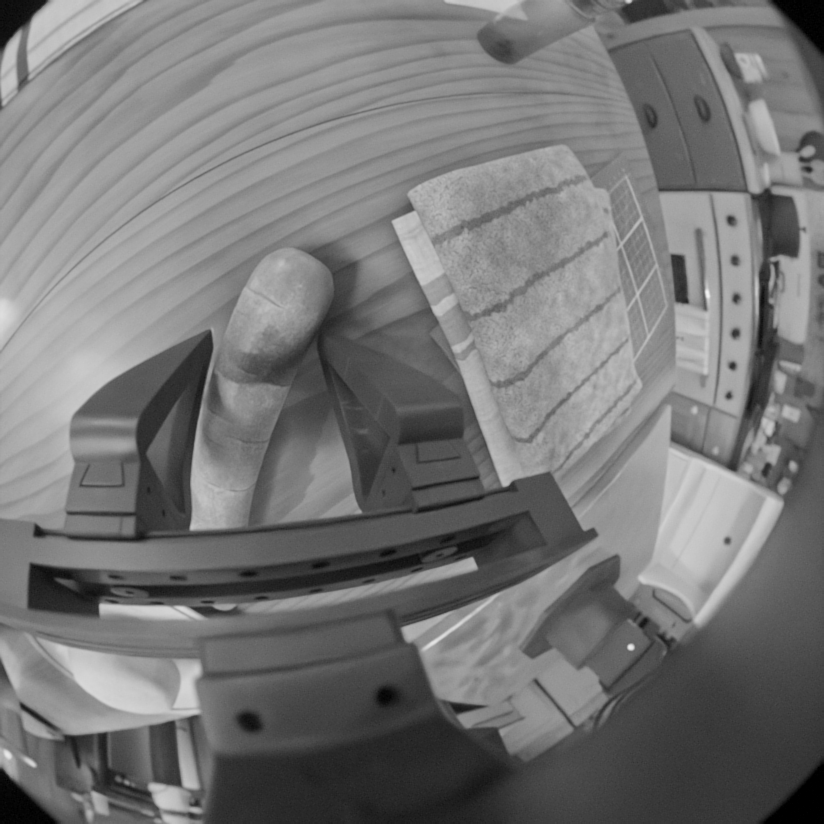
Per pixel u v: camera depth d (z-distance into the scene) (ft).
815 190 1.259
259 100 0.316
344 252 0.459
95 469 0.165
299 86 0.328
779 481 3.963
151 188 0.303
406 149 0.434
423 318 0.547
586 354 0.646
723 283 2.602
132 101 0.220
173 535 0.175
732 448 3.538
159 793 1.122
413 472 0.254
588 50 0.457
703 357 3.227
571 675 8.444
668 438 1.196
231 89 0.289
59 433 0.334
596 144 0.570
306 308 0.365
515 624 1.121
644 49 1.442
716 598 2.637
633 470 1.100
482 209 0.447
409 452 0.266
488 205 0.455
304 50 0.299
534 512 0.264
